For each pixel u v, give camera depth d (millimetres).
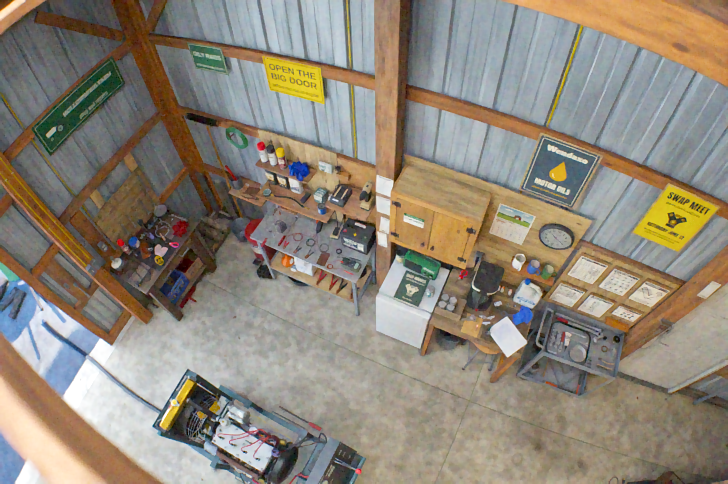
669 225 2188
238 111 3322
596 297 3038
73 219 3059
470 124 2427
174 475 3358
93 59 2716
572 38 1714
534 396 3759
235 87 3090
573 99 1966
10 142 2289
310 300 4402
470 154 2617
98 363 3933
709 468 3097
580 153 2152
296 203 3603
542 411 3670
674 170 1947
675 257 2400
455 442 3557
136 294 4191
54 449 255
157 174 3931
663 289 2594
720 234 2064
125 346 4087
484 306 3314
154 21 2773
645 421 3501
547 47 1815
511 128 2263
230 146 3809
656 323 2740
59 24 2265
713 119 1605
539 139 2220
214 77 3100
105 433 3536
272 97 3007
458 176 2750
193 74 3173
